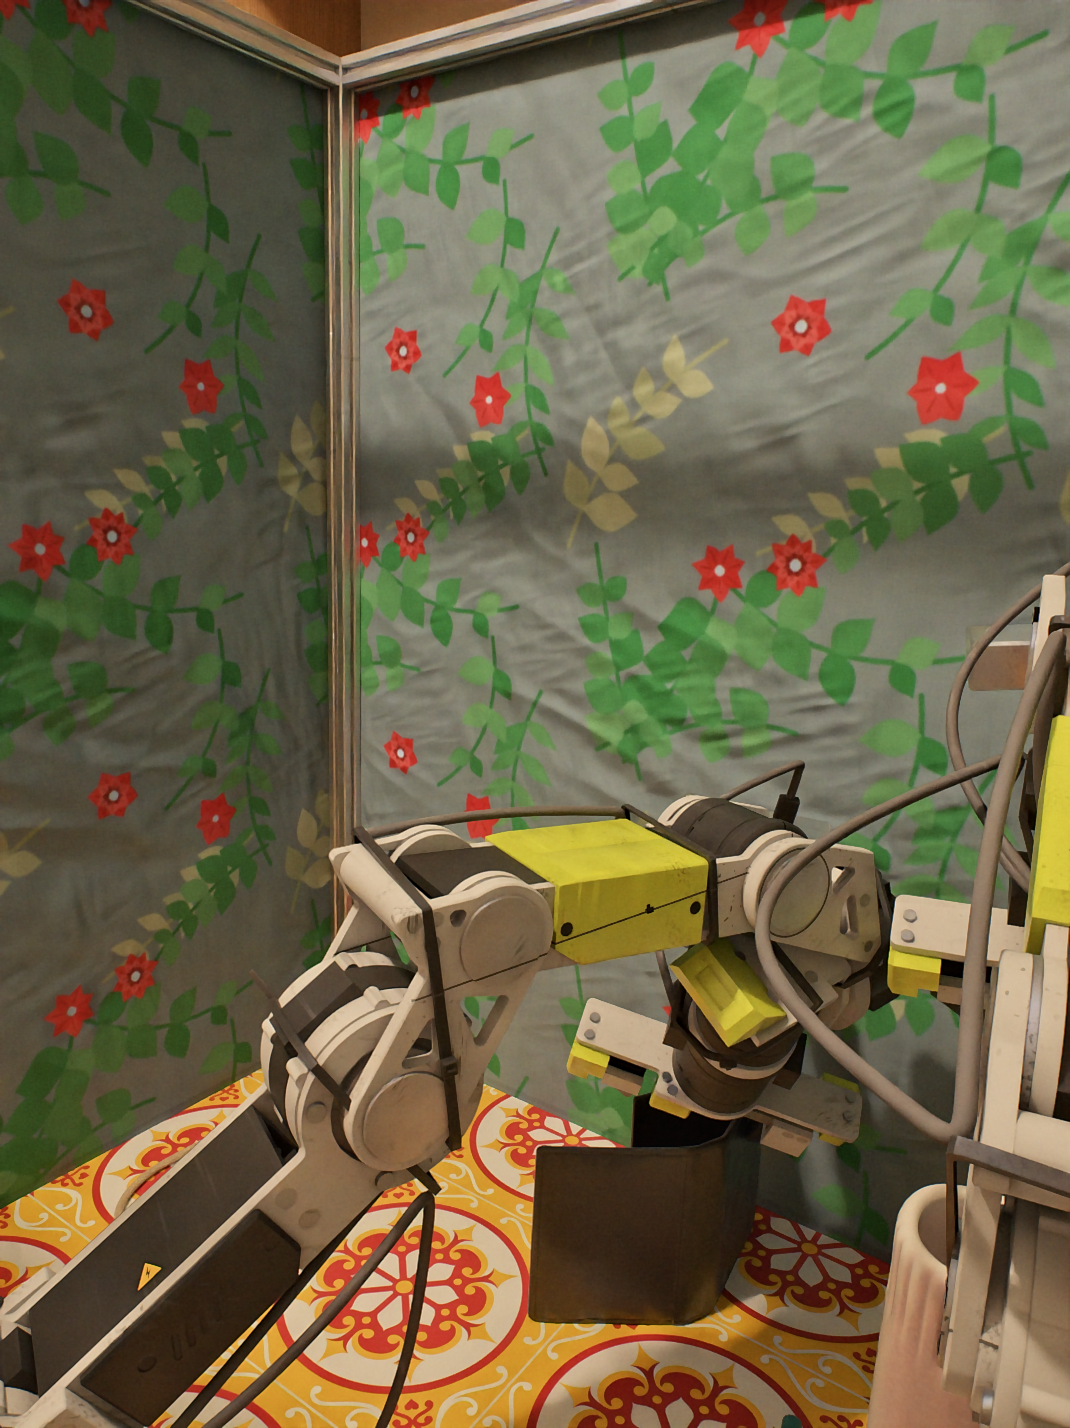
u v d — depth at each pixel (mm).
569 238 702
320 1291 644
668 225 660
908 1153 665
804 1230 713
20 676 661
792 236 616
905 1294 404
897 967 465
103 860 730
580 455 724
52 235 634
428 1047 412
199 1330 378
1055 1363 232
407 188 774
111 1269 395
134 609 720
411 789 870
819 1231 711
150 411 706
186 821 783
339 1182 399
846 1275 673
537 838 467
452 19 1169
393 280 796
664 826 484
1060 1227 246
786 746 669
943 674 605
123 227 671
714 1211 619
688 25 632
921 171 570
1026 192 543
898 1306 408
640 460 698
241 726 812
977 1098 226
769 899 350
